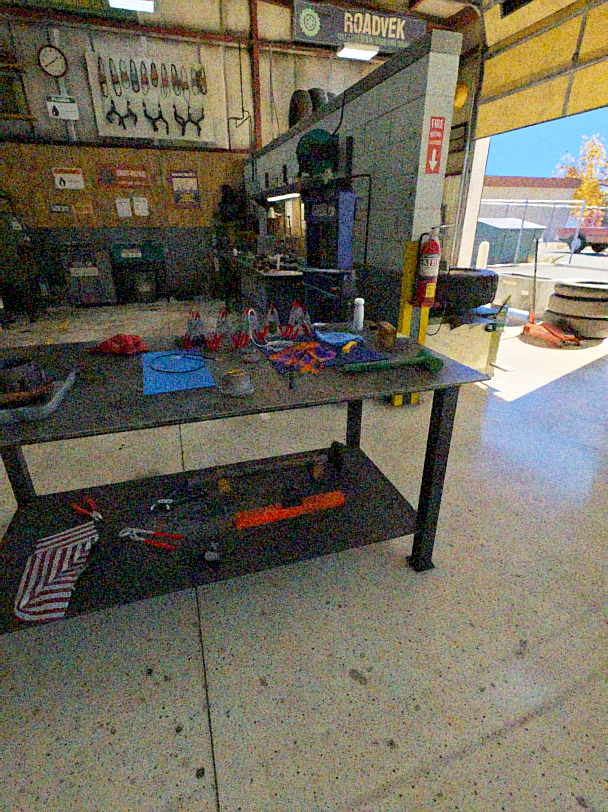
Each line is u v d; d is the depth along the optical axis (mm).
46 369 1426
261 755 1122
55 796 1044
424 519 1619
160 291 7743
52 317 6170
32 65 6109
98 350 1569
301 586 1637
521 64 6145
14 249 5470
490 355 3730
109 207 6989
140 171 6926
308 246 3446
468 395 3419
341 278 2900
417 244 2748
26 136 6426
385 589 1623
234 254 5459
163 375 1362
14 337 5116
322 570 1711
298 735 1165
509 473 2366
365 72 7529
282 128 7421
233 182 7416
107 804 1030
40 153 6444
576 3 5288
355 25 7075
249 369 1426
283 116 7350
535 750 1133
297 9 6723
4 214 5296
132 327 5596
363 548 1826
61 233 6924
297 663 1353
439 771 1090
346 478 1964
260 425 2921
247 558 1499
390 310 3098
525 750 1133
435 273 2716
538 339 5022
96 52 6292
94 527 1646
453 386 1401
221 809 1020
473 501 2131
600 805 1029
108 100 6421
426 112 2446
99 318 6109
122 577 1421
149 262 7145
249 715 1212
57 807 1025
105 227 7082
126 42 6382
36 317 6169
